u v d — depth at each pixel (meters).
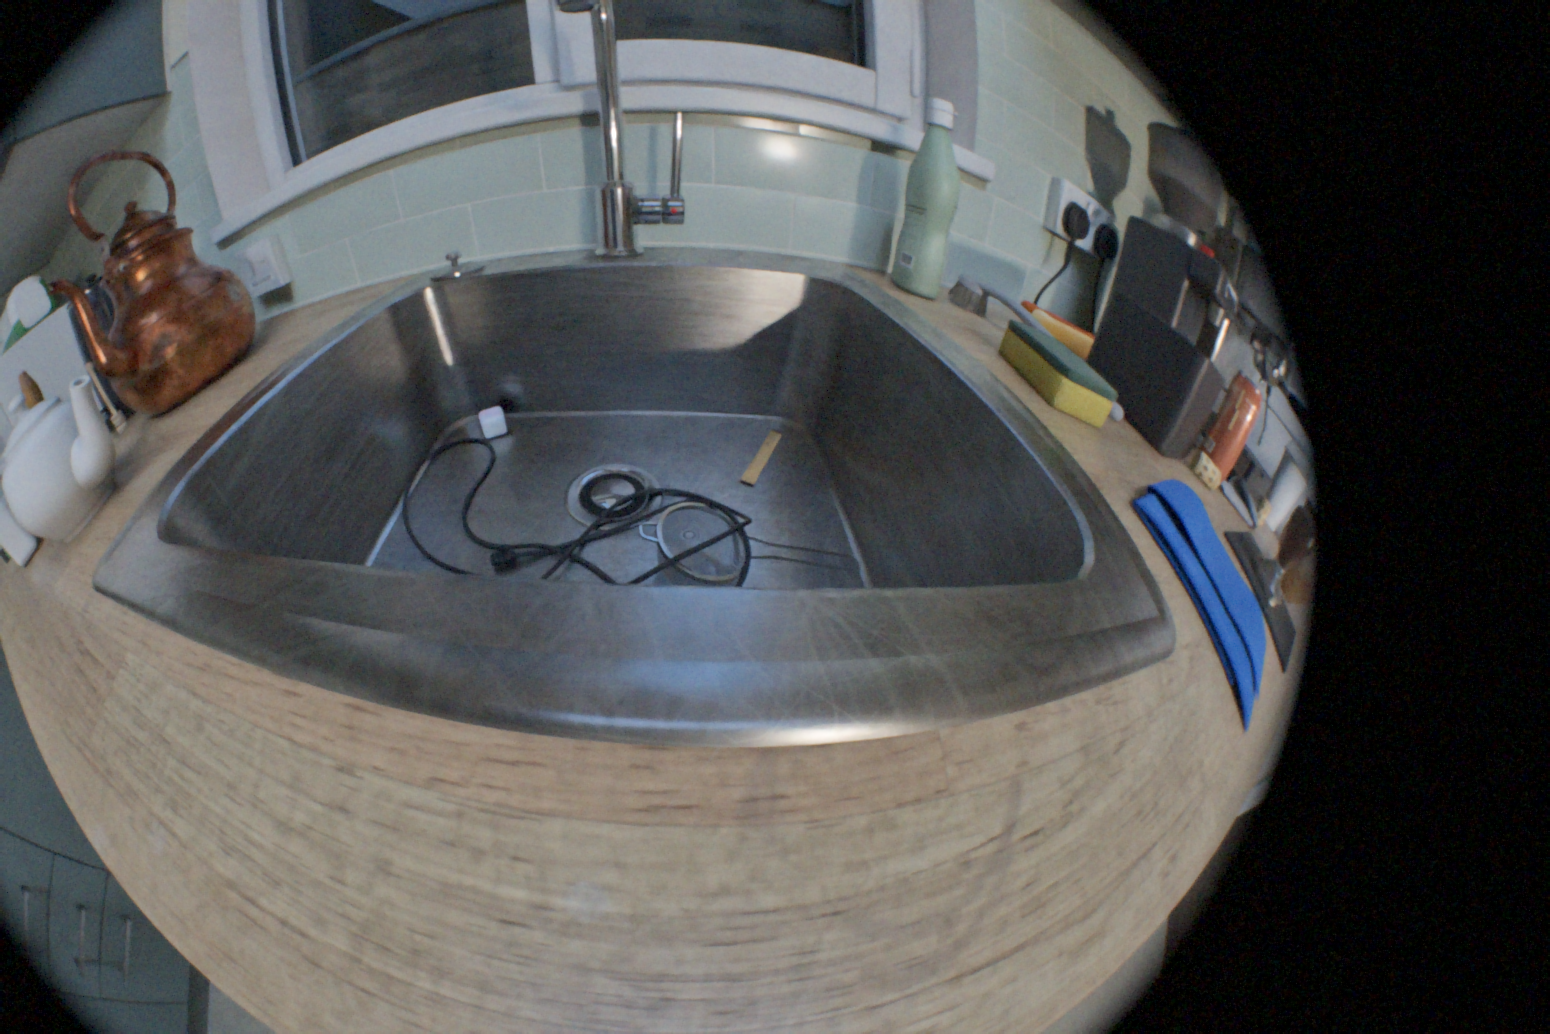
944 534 0.199
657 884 0.055
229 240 0.394
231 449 0.197
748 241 0.405
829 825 0.057
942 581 0.197
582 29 0.271
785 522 0.335
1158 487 0.084
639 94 0.278
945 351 0.198
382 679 0.081
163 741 0.067
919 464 0.227
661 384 0.438
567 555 0.316
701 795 0.065
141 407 0.244
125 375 0.199
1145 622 0.058
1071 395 0.144
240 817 0.058
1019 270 0.311
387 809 0.065
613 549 0.329
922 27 0.152
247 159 0.352
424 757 0.073
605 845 0.061
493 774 0.071
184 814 0.055
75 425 0.132
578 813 0.065
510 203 0.399
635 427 0.446
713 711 0.073
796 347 0.381
